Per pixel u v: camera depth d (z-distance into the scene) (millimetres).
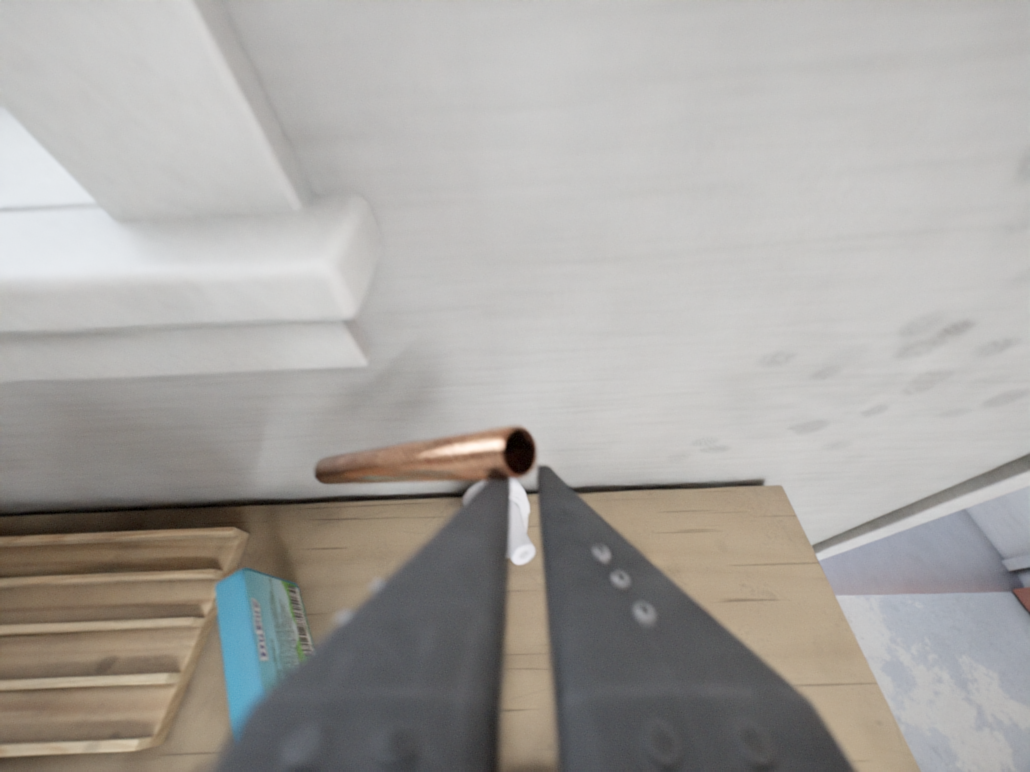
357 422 273
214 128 110
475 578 71
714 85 117
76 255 120
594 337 207
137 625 294
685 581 315
